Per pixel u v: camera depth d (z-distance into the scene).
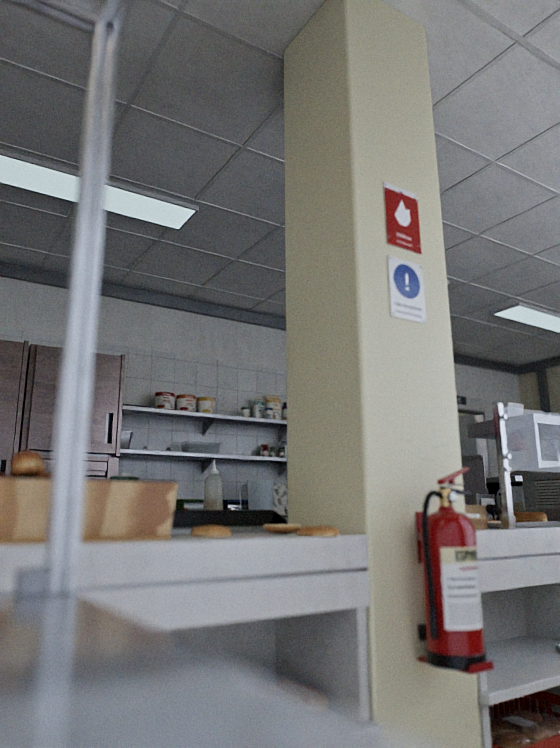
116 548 1.172
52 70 2.382
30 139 2.826
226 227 3.729
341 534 1.588
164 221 3.591
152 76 2.425
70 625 0.584
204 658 0.451
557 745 1.735
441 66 2.377
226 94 2.536
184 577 1.236
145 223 3.669
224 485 4.824
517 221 3.665
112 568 1.160
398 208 1.858
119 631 0.555
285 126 2.196
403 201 1.879
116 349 4.561
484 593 2.291
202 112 2.650
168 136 2.818
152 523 1.303
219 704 0.341
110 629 0.564
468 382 6.796
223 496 4.799
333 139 1.900
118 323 4.616
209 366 4.979
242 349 5.197
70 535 0.832
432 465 1.708
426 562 1.473
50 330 4.315
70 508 0.848
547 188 3.276
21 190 3.275
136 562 1.188
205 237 3.863
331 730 0.299
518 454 6.891
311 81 2.070
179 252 4.082
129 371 4.582
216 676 0.400
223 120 2.706
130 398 4.541
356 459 1.603
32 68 2.369
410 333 1.774
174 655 0.460
